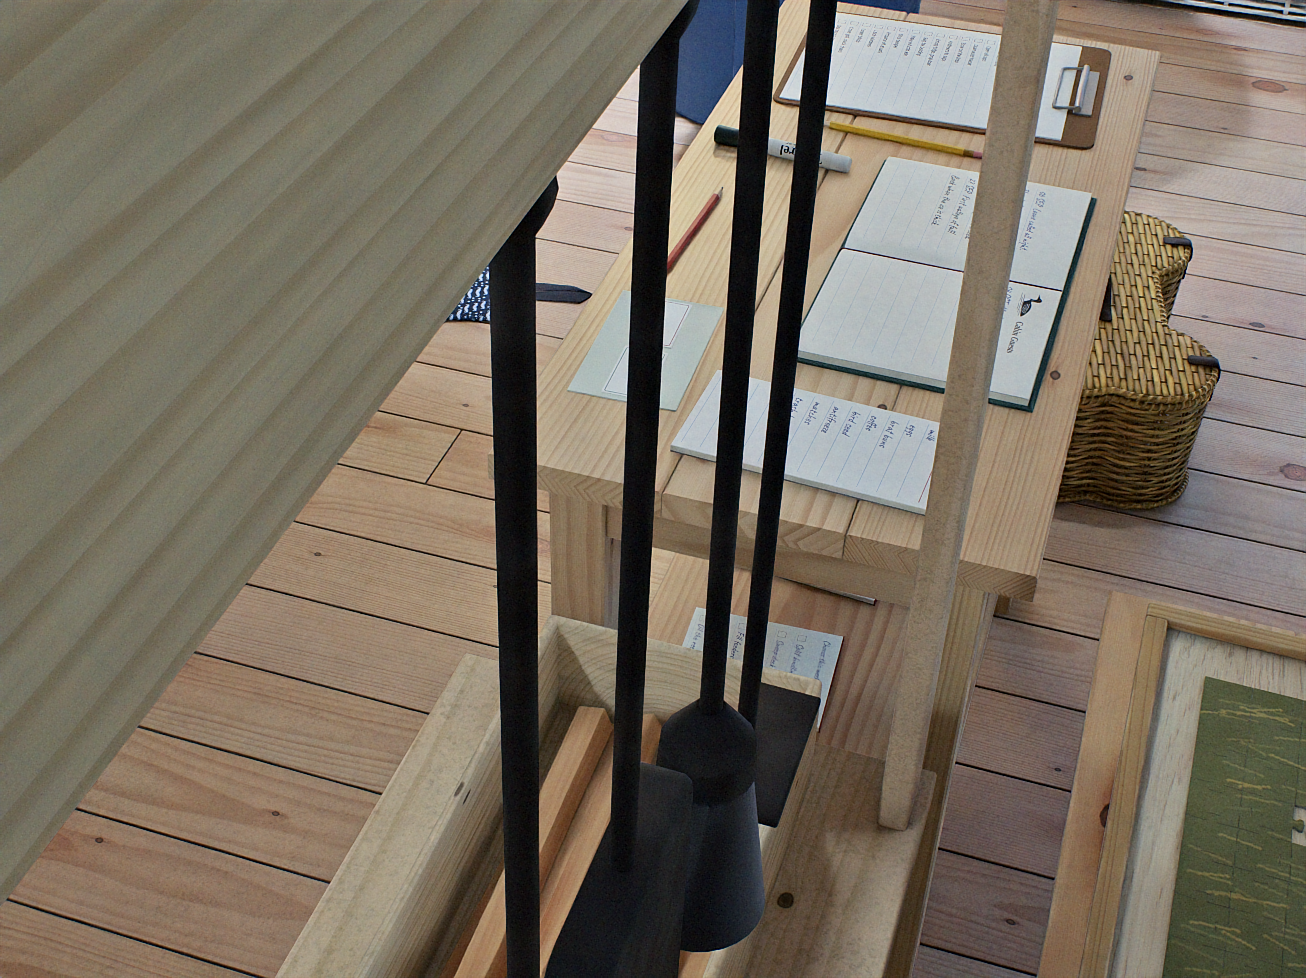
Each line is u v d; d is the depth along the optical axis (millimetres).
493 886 1147
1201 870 1052
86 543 113
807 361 1397
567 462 1295
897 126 1714
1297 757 1124
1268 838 1072
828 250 1533
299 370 138
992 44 1851
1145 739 1125
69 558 112
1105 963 991
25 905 1904
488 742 1146
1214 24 3718
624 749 569
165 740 2088
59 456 108
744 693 815
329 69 132
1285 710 1157
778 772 829
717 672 674
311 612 2264
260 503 137
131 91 107
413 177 152
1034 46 850
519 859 462
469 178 164
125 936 1876
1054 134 1698
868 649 1719
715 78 3231
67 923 1882
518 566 396
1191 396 2340
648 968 649
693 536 1342
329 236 138
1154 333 2452
